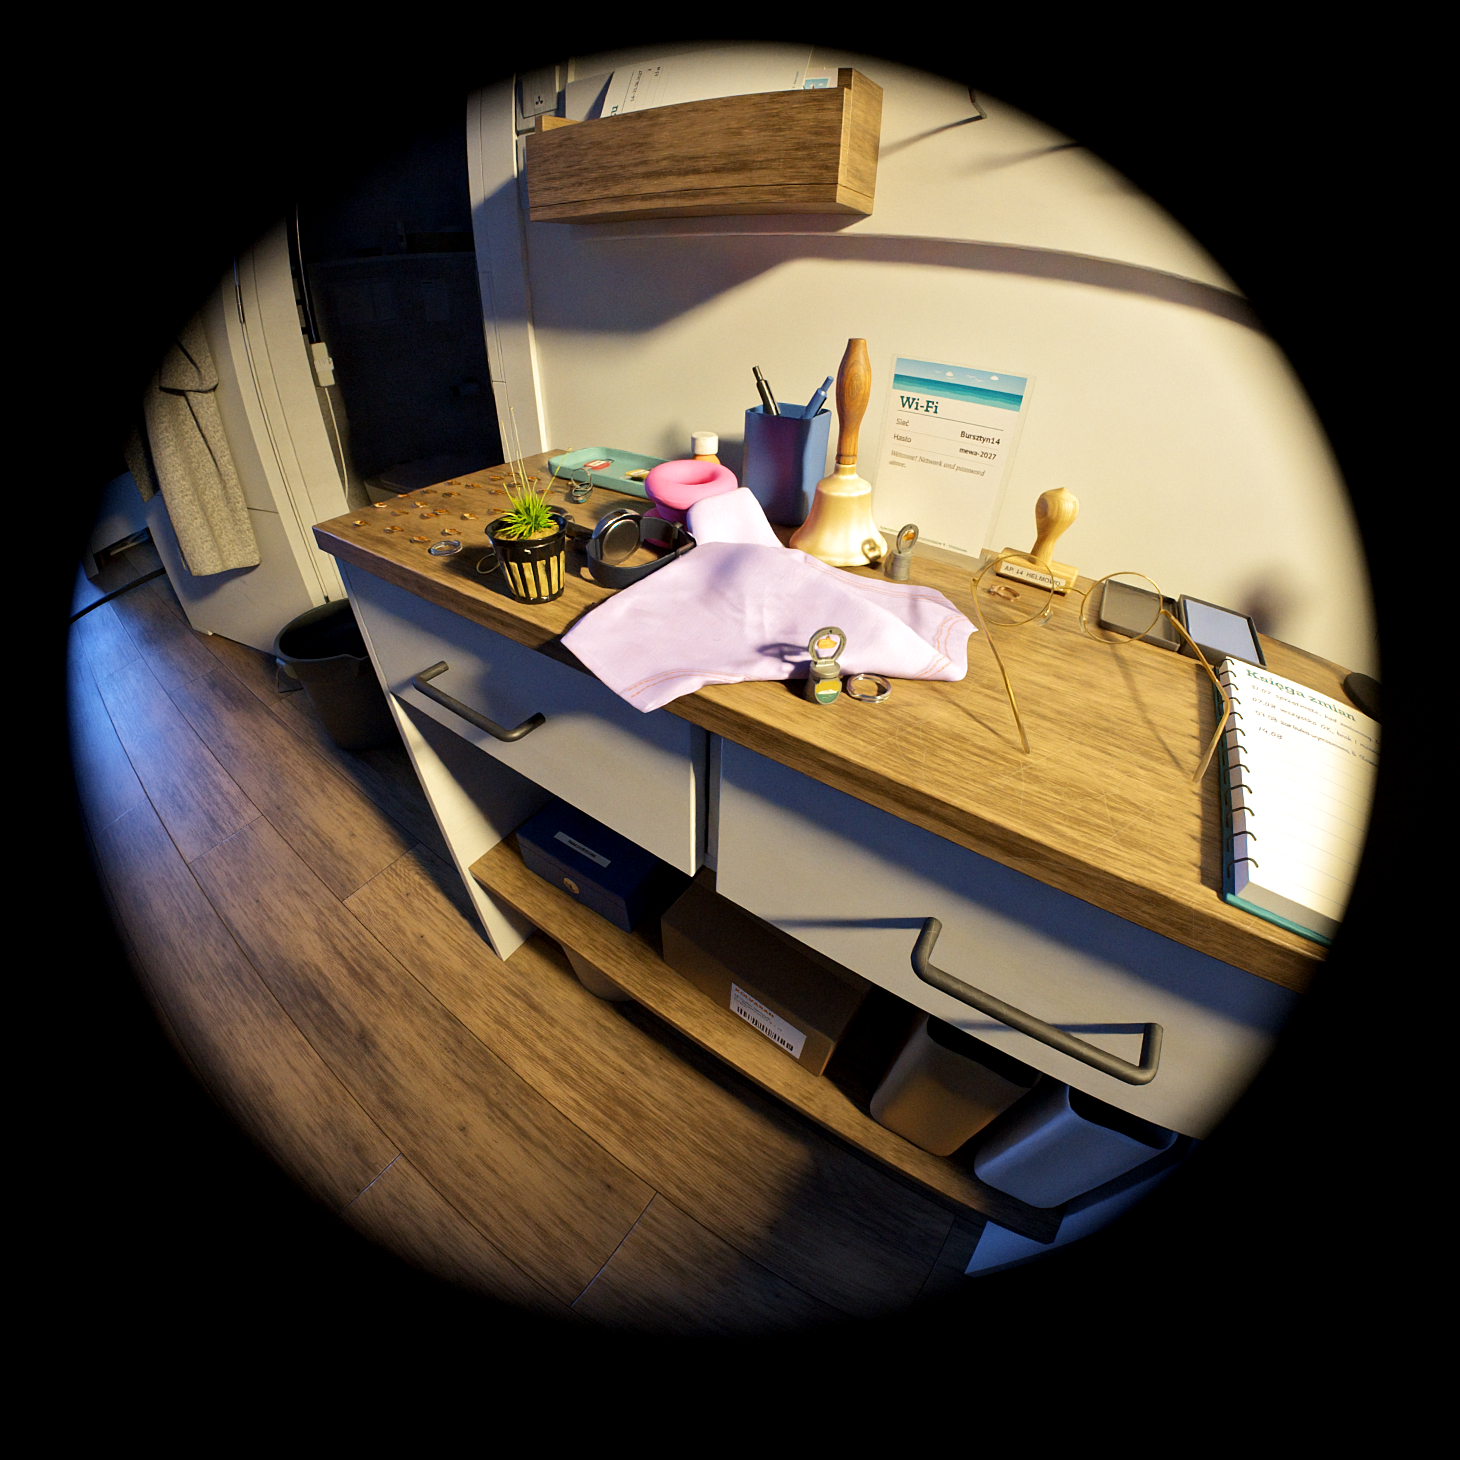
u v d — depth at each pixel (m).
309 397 1.257
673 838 0.434
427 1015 0.917
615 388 0.648
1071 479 0.444
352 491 1.995
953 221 0.381
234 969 0.939
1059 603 0.419
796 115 0.339
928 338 0.450
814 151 0.348
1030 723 0.303
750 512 0.435
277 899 1.069
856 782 0.282
